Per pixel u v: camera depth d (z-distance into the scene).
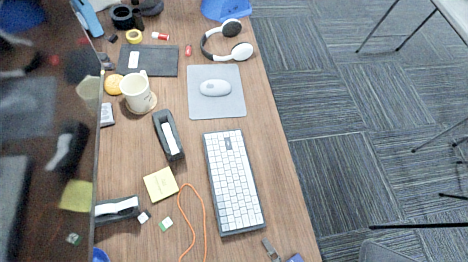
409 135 1.761
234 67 0.909
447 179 1.630
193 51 0.930
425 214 1.503
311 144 1.646
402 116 1.834
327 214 1.444
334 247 1.364
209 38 0.970
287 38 2.090
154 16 0.997
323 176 1.550
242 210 0.661
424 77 2.049
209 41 0.962
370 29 2.264
